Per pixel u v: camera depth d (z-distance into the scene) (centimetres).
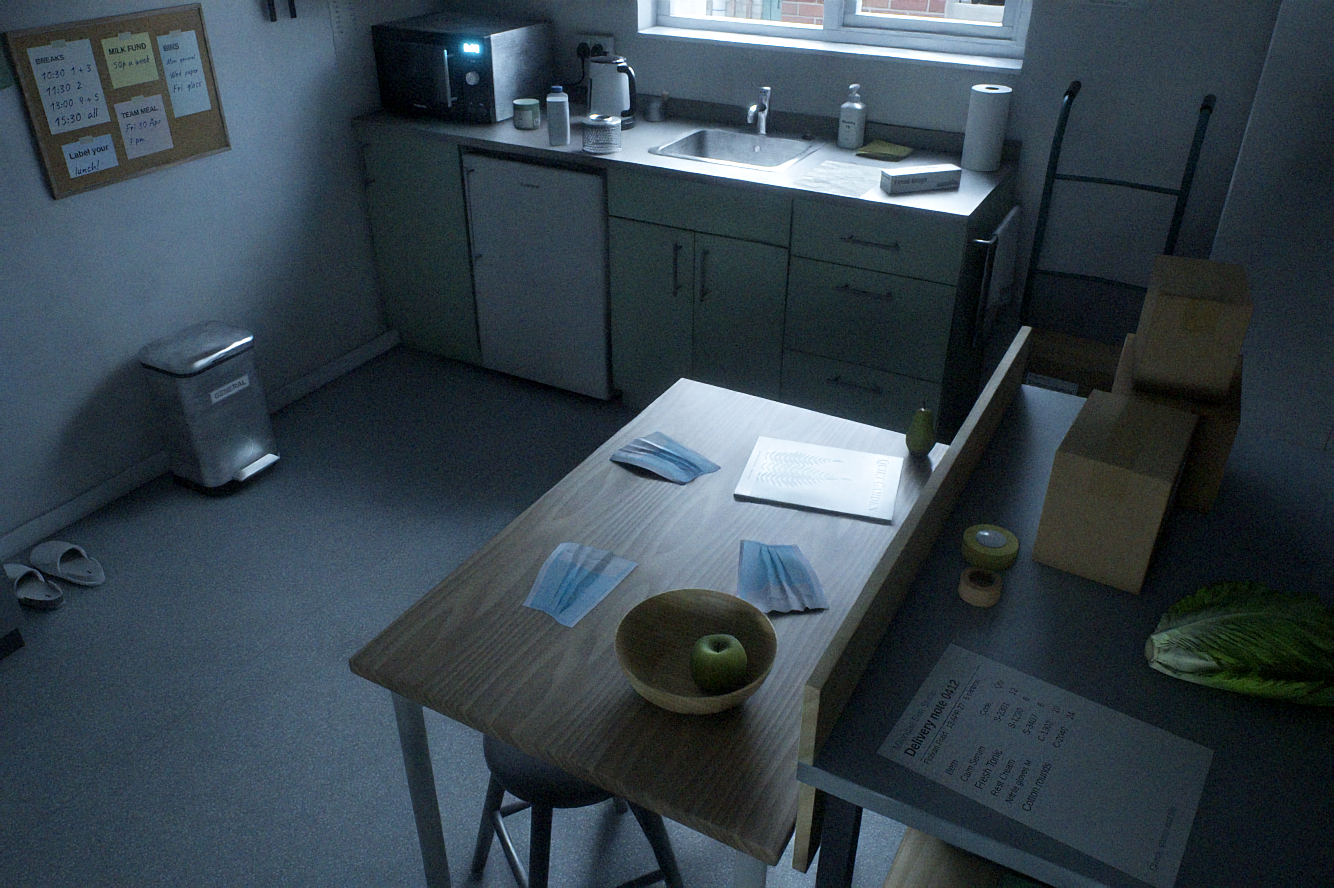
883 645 122.6
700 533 169.5
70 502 296.0
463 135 332.8
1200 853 97.4
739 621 143.4
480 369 385.9
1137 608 128.6
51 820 207.9
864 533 169.6
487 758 165.5
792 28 337.5
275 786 215.8
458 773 219.1
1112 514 127.8
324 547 288.8
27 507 286.0
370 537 293.0
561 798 158.6
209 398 297.6
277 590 272.2
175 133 296.2
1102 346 296.1
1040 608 128.6
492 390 371.3
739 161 338.4
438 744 226.1
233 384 304.0
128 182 288.5
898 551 120.6
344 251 368.4
